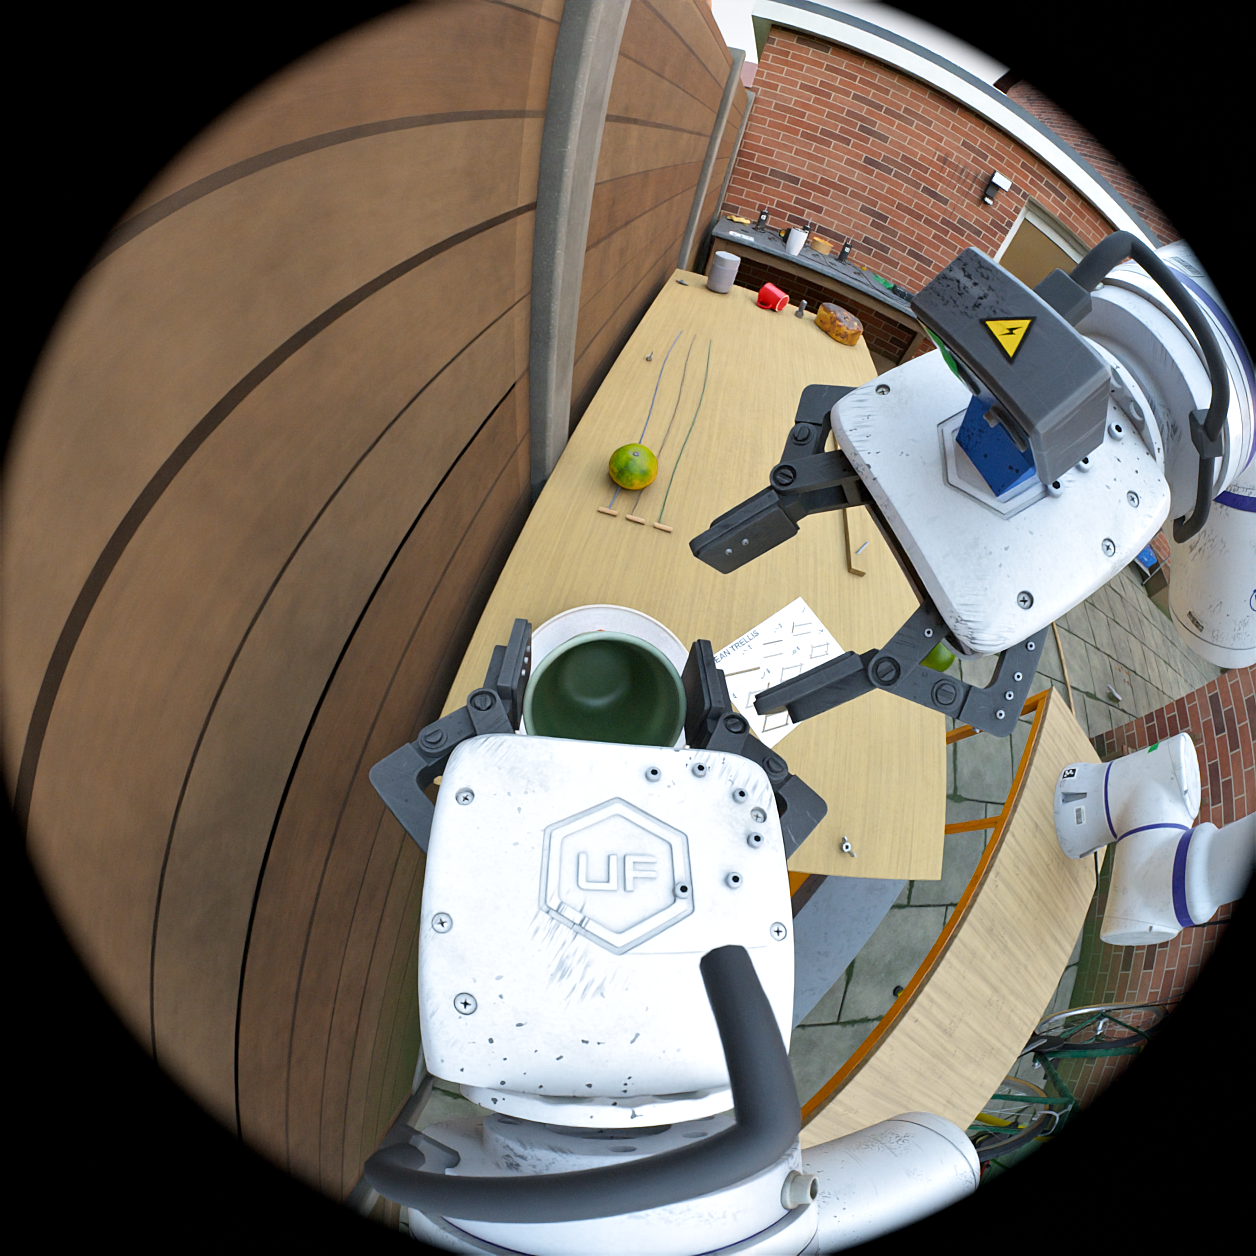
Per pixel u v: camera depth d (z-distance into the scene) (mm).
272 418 168
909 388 117
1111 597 2528
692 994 76
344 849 352
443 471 400
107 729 93
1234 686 731
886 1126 103
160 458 104
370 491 290
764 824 115
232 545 168
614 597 615
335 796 328
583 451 739
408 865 552
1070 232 1295
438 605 490
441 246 234
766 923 92
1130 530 74
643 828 108
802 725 576
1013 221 1472
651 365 912
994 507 99
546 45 146
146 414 88
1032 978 387
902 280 2289
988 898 458
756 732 560
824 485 147
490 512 573
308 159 88
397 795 120
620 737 213
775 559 701
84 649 79
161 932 103
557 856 97
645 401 839
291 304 142
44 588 54
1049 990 372
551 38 141
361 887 395
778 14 710
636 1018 70
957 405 107
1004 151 1039
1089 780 502
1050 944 418
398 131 122
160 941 99
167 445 106
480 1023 64
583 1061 61
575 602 601
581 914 87
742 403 901
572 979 75
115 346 57
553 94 207
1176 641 2777
